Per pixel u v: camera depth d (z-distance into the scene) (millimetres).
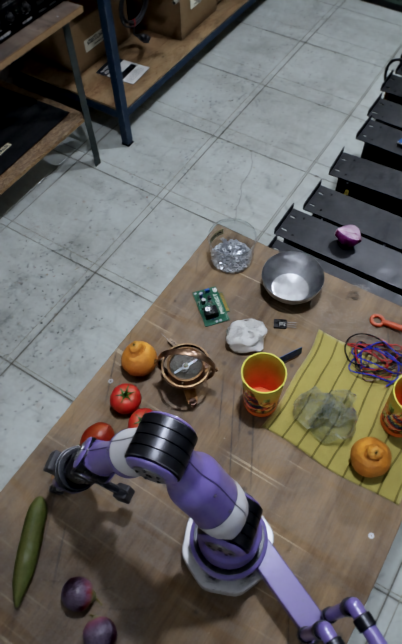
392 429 1002
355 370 1100
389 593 1610
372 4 3494
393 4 3425
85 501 966
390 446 1013
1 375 2036
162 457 548
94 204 2519
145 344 1072
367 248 1735
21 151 2287
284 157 2679
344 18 3392
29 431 1913
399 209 1885
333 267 1695
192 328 1162
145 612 867
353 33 3293
